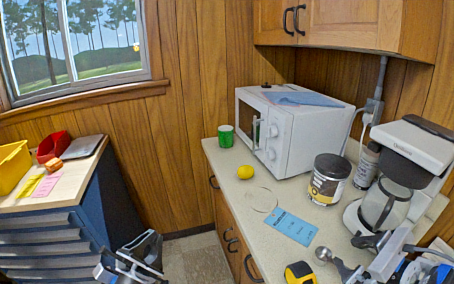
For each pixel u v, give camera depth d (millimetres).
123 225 862
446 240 373
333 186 519
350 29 405
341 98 817
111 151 931
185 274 1146
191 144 1113
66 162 660
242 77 1035
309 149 666
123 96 861
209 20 849
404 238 189
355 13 378
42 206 448
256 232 500
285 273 362
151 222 1276
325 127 647
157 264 316
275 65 1065
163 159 1096
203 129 1097
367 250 397
